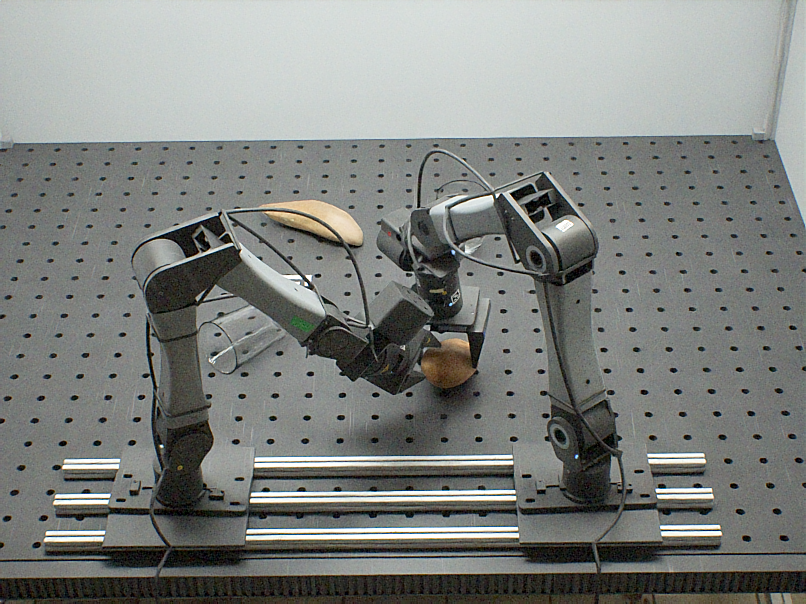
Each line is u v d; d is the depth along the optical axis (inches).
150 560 80.90
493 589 80.68
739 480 84.84
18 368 93.23
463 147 112.30
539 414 89.33
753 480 84.82
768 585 80.66
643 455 85.01
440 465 84.99
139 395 91.16
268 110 111.83
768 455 86.37
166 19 107.26
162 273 72.21
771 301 97.43
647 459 84.76
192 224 74.56
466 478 85.25
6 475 85.93
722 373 91.98
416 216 83.07
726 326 95.51
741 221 104.42
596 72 109.87
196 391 77.54
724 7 106.67
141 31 107.84
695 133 113.04
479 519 82.76
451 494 83.19
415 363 85.17
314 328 78.12
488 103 111.46
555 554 80.70
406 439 87.97
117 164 111.12
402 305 79.88
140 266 73.23
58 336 96.02
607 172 109.42
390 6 106.63
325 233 102.26
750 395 90.39
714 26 107.59
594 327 95.60
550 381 79.17
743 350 93.65
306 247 102.72
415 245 84.74
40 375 92.68
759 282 99.01
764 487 84.38
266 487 84.92
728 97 111.15
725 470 85.47
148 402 90.62
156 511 81.86
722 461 86.04
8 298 99.16
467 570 80.05
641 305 97.28
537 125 112.62
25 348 94.73
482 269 100.51
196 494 81.95
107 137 113.27
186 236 74.84
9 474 85.99
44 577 80.07
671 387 91.04
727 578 80.14
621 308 97.07
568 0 106.34
